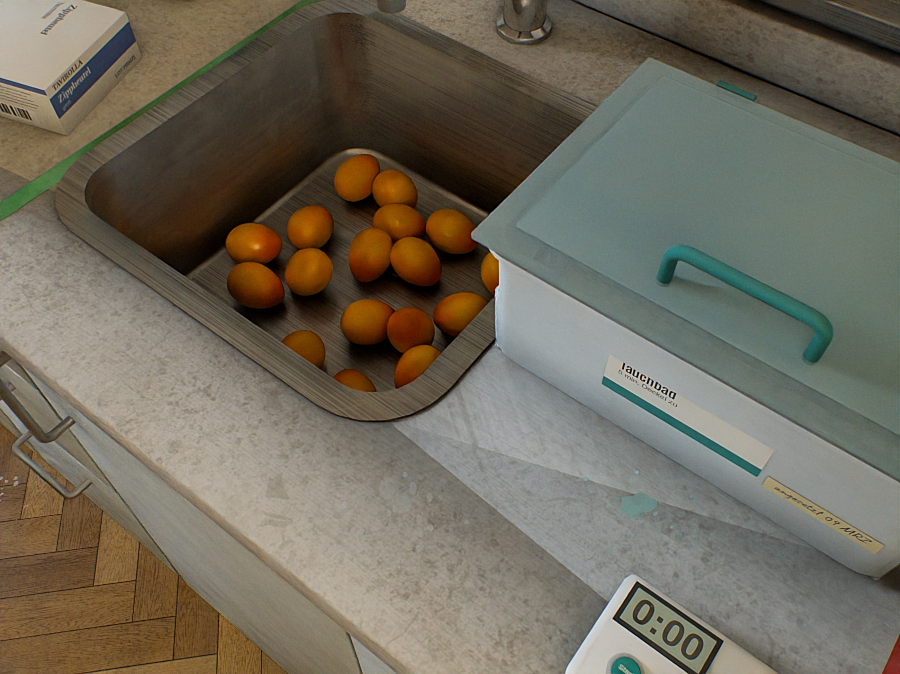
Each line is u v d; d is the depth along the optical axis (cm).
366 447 58.0
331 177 97.3
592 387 57.0
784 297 44.5
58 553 147.4
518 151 84.8
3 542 148.6
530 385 60.9
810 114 77.7
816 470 47.8
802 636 50.7
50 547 148.0
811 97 78.6
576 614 51.5
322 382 61.0
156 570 145.5
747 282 45.2
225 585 99.8
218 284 88.2
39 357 62.4
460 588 52.4
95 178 73.7
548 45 83.8
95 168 73.7
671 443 55.5
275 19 86.3
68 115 75.5
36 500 153.1
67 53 75.0
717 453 52.7
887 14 69.9
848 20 71.1
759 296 45.0
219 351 62.7
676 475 56.8
